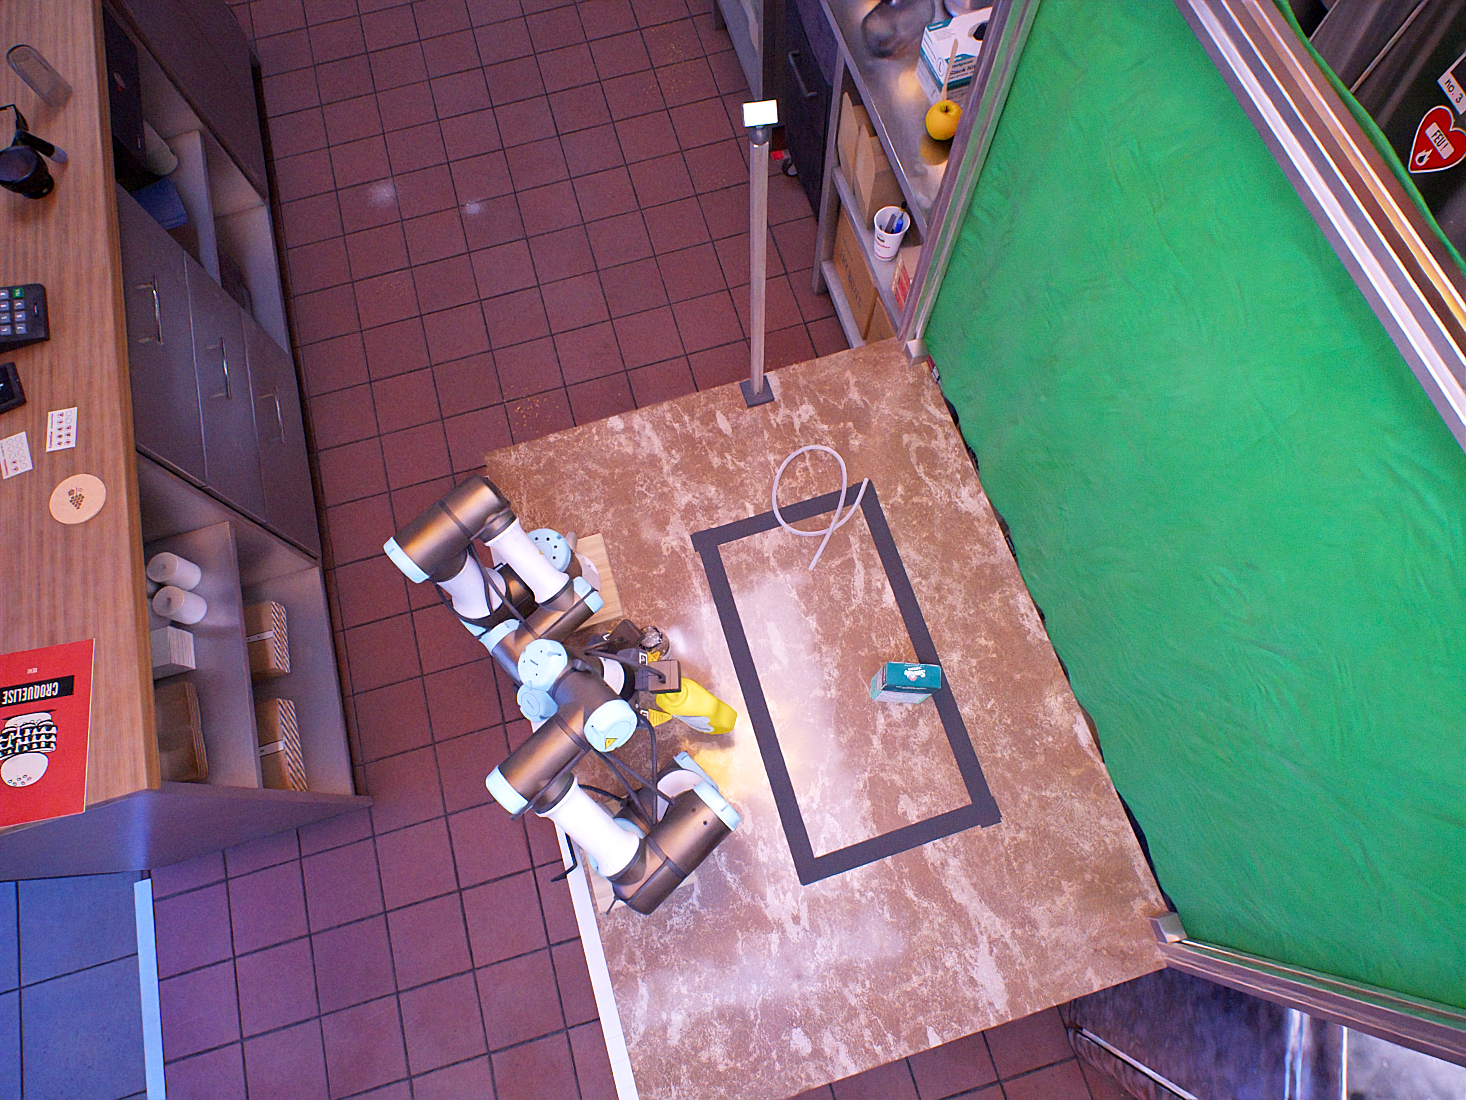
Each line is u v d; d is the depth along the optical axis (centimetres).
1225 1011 138.7
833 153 209.1
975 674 150.6
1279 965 108.8
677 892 140.8
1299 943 107.5
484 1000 206.7
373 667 233.0
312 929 212.8
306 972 209.8
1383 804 85.5
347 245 276.7
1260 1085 126.1
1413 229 62.3
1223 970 119.7
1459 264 61.6
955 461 163.3
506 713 228.1
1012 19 100.6
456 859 217.0
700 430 166.9
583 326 265.1
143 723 138.5
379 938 211.7
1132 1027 167.9
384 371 261.7
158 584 186.1
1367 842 90.0
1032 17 101.2
